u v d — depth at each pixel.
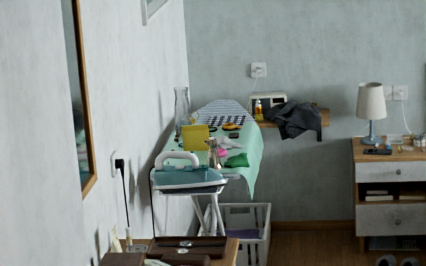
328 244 4.999
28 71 1.665
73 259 1.908
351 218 5.169
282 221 5.214
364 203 4.741
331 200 5.150
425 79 4.871
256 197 5.200
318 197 5.154
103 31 3.176
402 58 4.852
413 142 4.830
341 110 4.983
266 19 4.880
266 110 4.880
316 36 4.874
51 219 1.778
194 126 3.864
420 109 4.925
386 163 4.629
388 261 4.553
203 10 4.907
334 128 5.019
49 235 1.764
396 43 4.831
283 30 4.887
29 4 1.670
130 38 3.604
